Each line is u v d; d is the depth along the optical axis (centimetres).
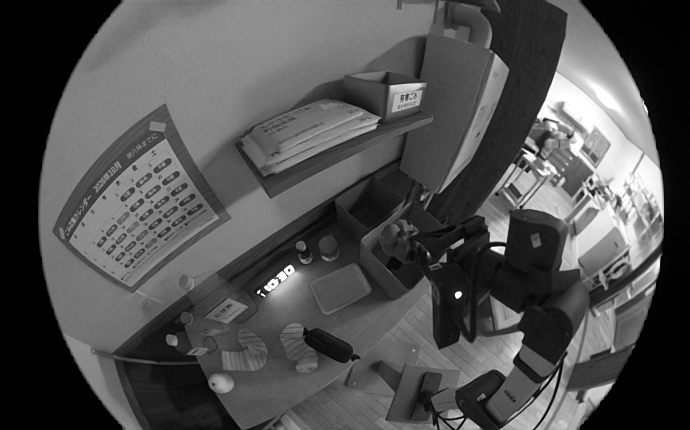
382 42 34.6
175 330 41.1
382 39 33.9
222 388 27.3
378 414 77.1
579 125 149.8
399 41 37.0
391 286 49.2
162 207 24.1
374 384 92.2
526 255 12.5
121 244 17.8
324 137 25.7
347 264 63.7
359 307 54.4
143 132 14.7
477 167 105.1
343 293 56.9
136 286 23.5
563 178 238.9
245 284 56.6
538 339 8.6
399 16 29.9
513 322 99.5
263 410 30.2
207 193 31.3
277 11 17.0
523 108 60.0
